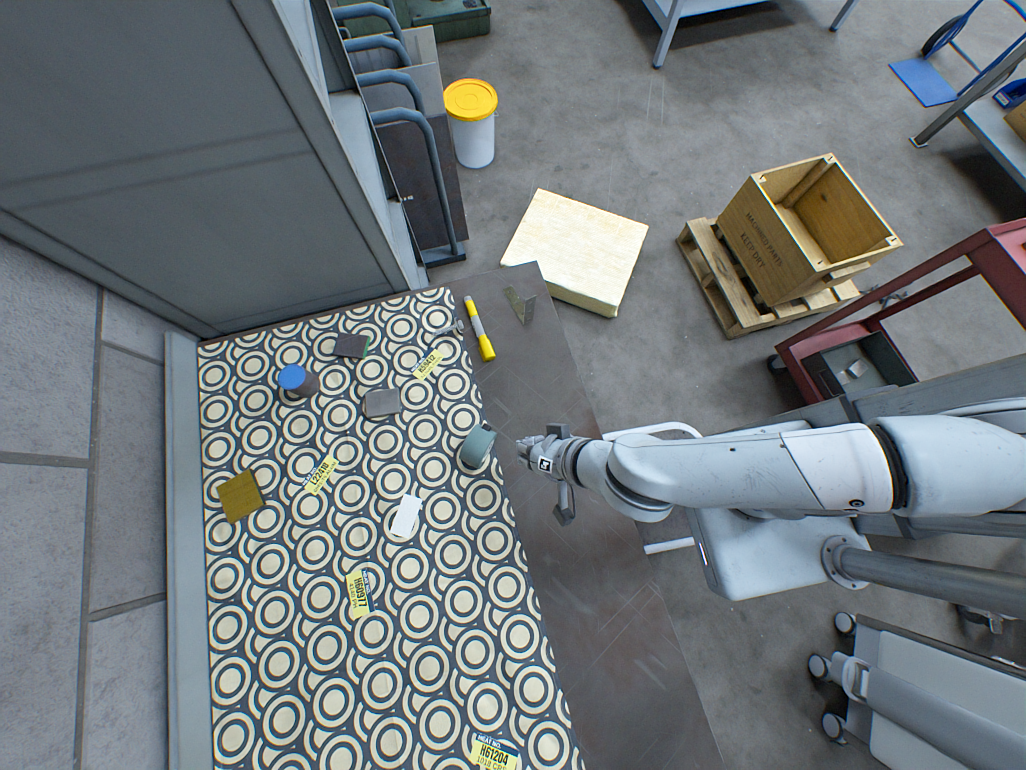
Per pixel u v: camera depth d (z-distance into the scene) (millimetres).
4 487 405
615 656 574
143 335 634
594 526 632
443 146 1372
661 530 1207
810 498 269
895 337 1714
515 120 2102
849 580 624
